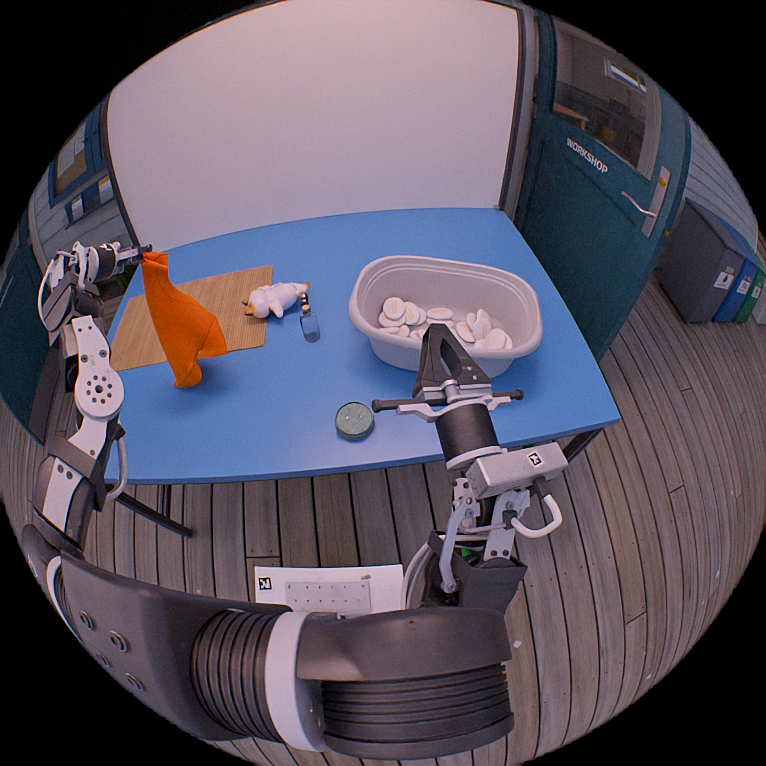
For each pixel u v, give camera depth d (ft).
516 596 3.694
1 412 4.835
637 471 4.503
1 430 4.490
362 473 4.654
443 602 1.038
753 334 6.467
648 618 3.124
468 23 1.833
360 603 2.415
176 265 3.504
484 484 0.858
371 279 2.594
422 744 0.262
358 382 2.615
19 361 3.801
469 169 3.538
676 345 5.924
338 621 0.491
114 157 2.332
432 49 2.213
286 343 2.818
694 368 5.602
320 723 0.378
